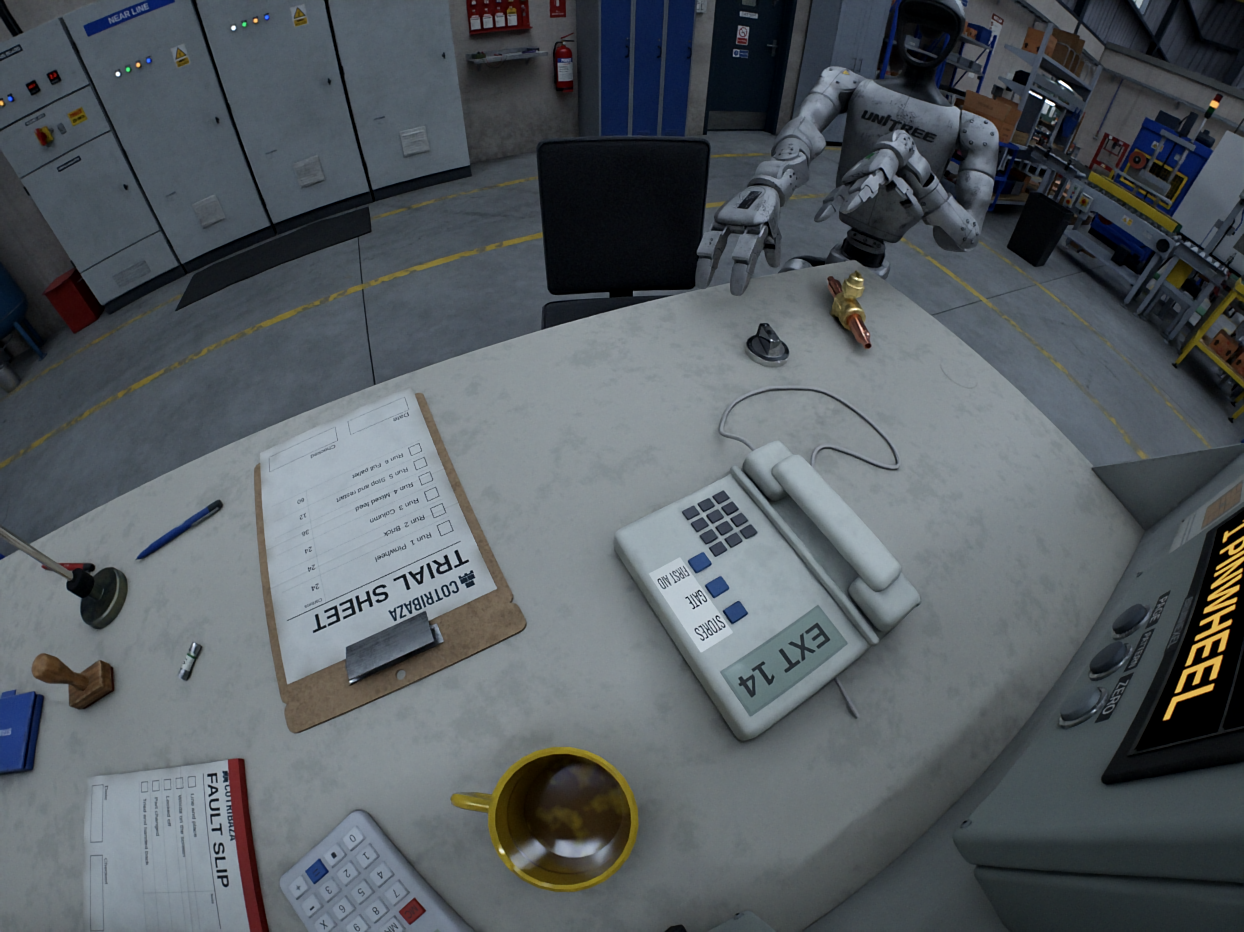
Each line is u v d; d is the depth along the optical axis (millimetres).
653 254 1173
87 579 316
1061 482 464
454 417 513
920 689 329
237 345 1943
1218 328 2950
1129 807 74
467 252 2384
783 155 570
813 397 540
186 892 197
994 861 117
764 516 398
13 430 1626
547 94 3293
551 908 240
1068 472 475
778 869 254
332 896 217
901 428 513
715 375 559
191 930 180
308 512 428
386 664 341
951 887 170
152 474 1435
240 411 1645
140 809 227
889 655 350
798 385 552
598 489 455
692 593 355
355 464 466
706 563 367
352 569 392
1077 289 2699
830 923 212
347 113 2429
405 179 3007
